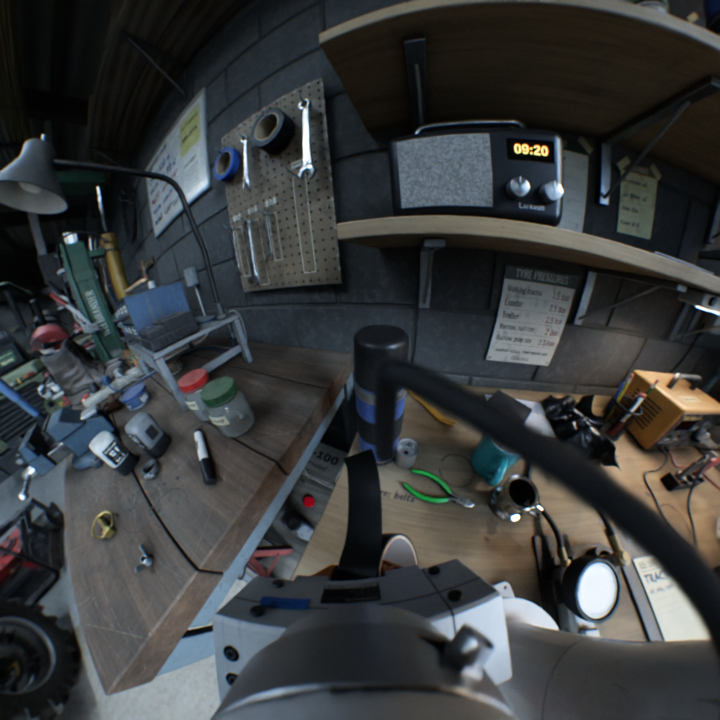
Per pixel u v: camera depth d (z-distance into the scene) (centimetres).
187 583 7.8
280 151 32.6
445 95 14.0
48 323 26.6
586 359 30.0
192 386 28.7
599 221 16.6
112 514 10.4
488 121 12.2
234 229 46.0
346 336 56.4
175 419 31.9
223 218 50.7
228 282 64.1
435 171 17.5
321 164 32.4
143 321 32.2
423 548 16.7
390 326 23.2
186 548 11.3
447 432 35.0
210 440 27.8
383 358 19.4
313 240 43.0
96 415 20.6
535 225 11.7
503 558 12.2
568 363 33.1
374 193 34.7
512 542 13.5
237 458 24.9
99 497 11.9
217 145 36.4
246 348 52.6
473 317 40.2
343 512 23.2
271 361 54.6
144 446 20.3
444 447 31.9
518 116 13.3
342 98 23.3
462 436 33.3
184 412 34.2
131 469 18.4
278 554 40.9
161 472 20.0
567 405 27.5
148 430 21.4
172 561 9.3
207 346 71.1
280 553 41.9
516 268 30.5
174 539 12.0
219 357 44.3
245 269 54.9
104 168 10.6
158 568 8.0
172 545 11.0
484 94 11.6
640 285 15.6
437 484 25.4
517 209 15.2
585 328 27.7
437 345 47.2
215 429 30.4
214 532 14.0
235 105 27.6
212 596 9.9
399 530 19.8
